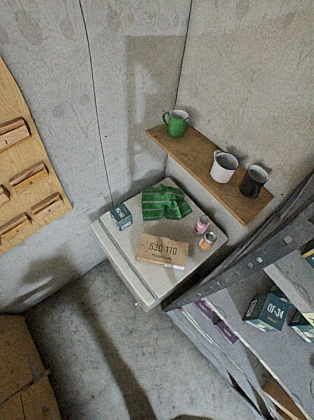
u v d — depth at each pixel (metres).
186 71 0.699
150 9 0.450
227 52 0.517
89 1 0.366
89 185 0.906
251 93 0.550
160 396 1.166
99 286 1.592
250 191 0.646
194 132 0.844
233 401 1.184
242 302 0.532
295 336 0.478
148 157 1.062
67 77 0.463
